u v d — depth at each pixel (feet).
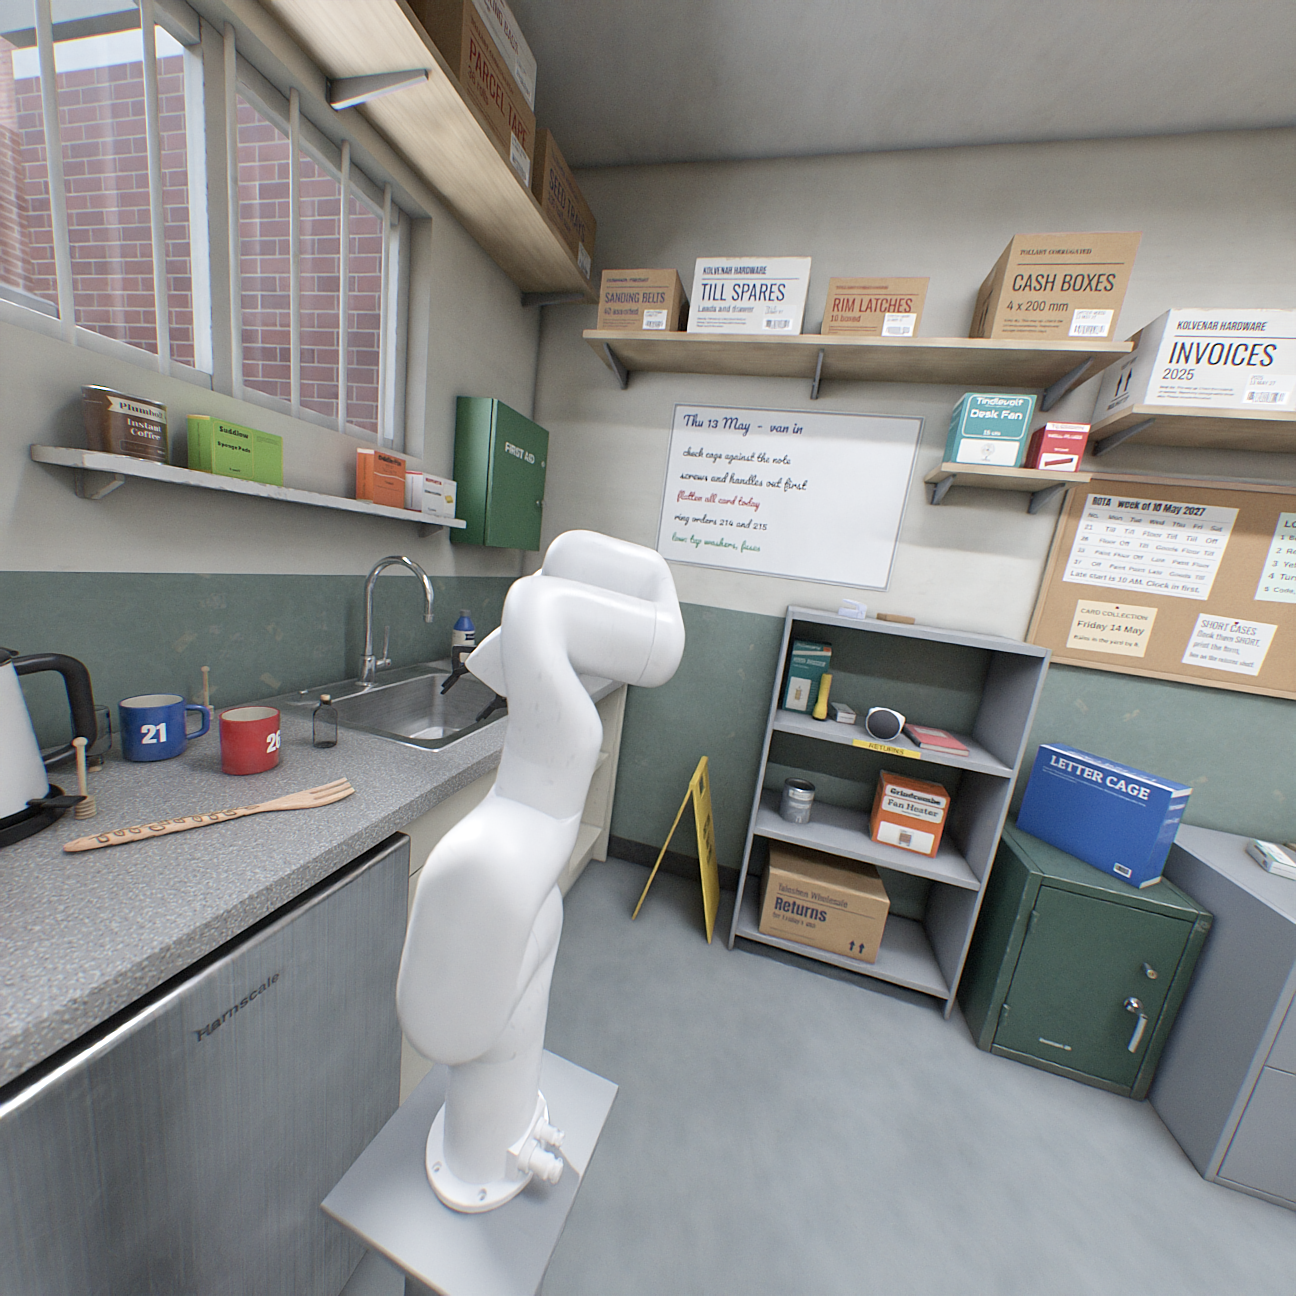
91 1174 1.492
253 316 7.603
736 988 5.322
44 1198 1.391
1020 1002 4.816
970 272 5.200
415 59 3.202
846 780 6.293
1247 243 4.622
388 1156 1.648
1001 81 4.391
